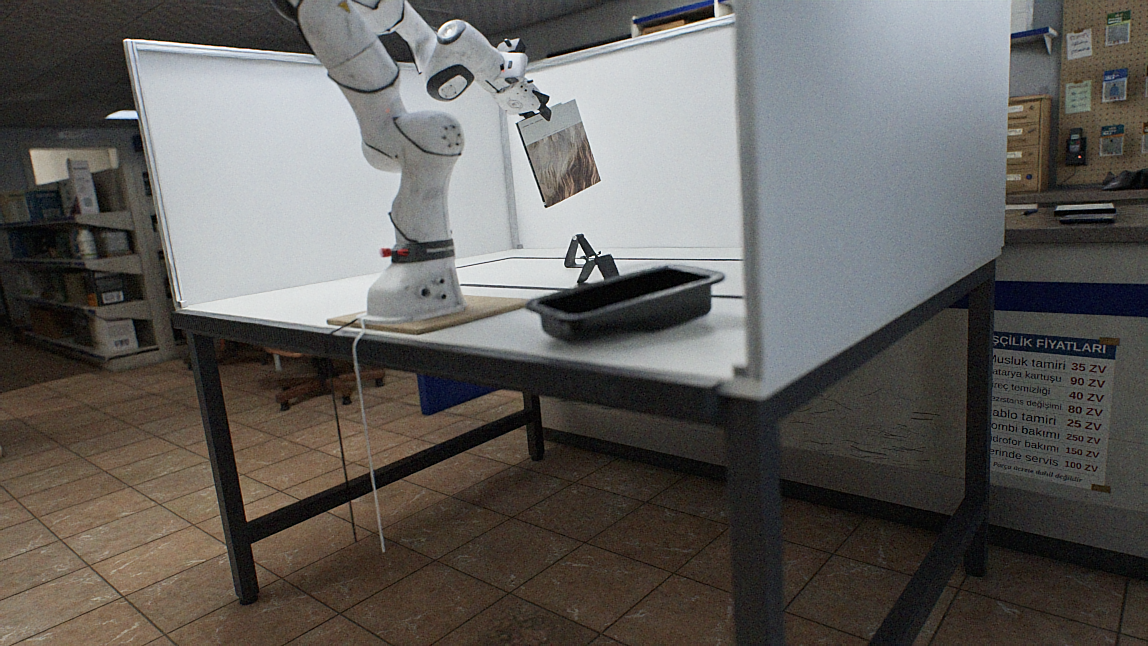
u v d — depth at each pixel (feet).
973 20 4.662
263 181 6.901
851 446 7.412
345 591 6.941
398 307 4.430
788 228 2.747
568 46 17.498
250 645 6.208
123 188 18.049
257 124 6.824
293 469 10.277
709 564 6.877
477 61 5.260
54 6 13.412
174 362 18.519
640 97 7.808
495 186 9.172
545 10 16.891
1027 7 10.896
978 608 5.879
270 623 6.512
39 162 36.446
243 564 6.783
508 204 9.363
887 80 3.489
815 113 2.872
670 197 7.812
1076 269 5.854
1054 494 6.283
